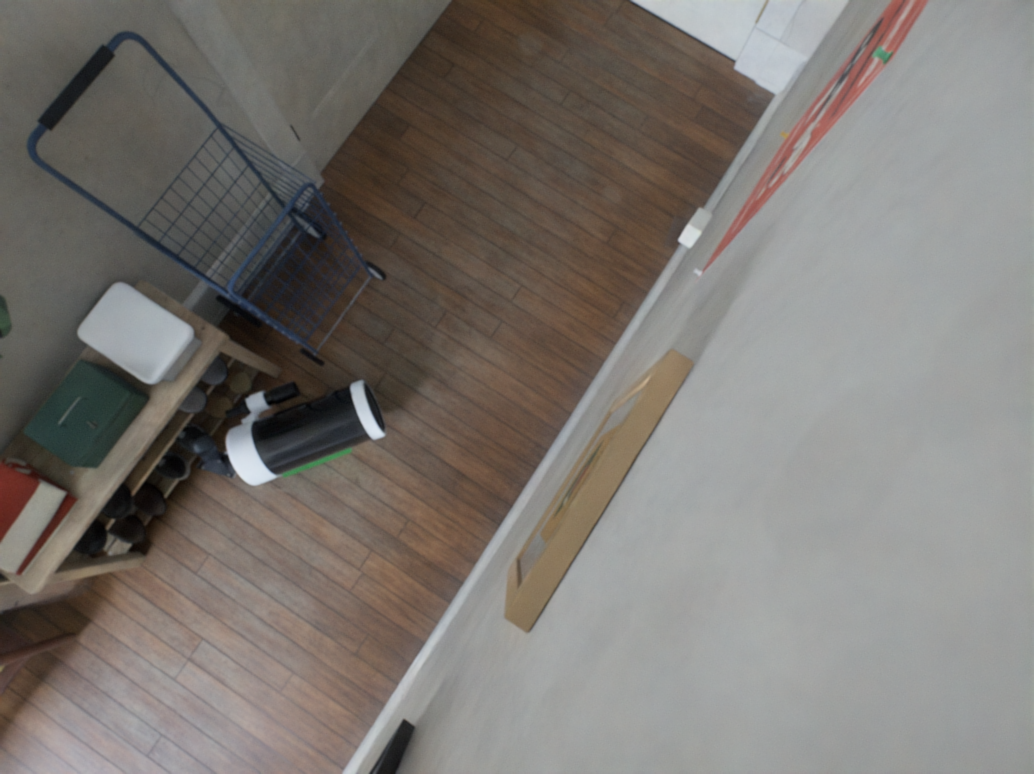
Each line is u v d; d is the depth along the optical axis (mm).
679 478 245
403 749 660
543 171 2207
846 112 429
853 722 79
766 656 108
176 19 1350
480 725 330
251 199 1923
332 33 1839
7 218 1268
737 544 150
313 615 1952
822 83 811
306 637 1941
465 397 2073
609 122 2242
